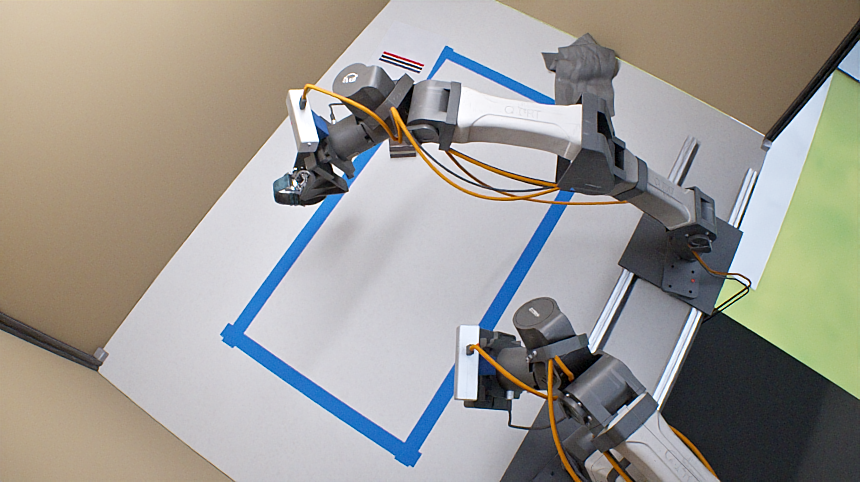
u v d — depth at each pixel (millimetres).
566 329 674
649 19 1167
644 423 623
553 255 1117
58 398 663
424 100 799
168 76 859
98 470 530
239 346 1042
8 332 765
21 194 706
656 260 1086
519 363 746
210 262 1106
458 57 1301
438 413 1001
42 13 604
